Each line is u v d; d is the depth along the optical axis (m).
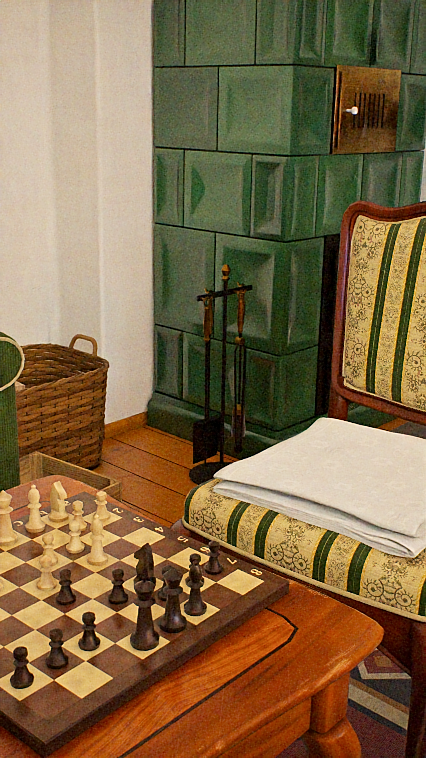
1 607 0.933
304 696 0.834
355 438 1.565
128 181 2.716
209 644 0.898
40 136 2.731
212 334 2.730
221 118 2.518
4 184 2.671
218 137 2.541
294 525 1.307
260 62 2.382
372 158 2.685
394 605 1.208
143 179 2.761
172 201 2.740
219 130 2.533
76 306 2.839
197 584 0.921
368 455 1.488
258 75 2.395
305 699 0.837
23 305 2.826
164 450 2.781
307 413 2.727
